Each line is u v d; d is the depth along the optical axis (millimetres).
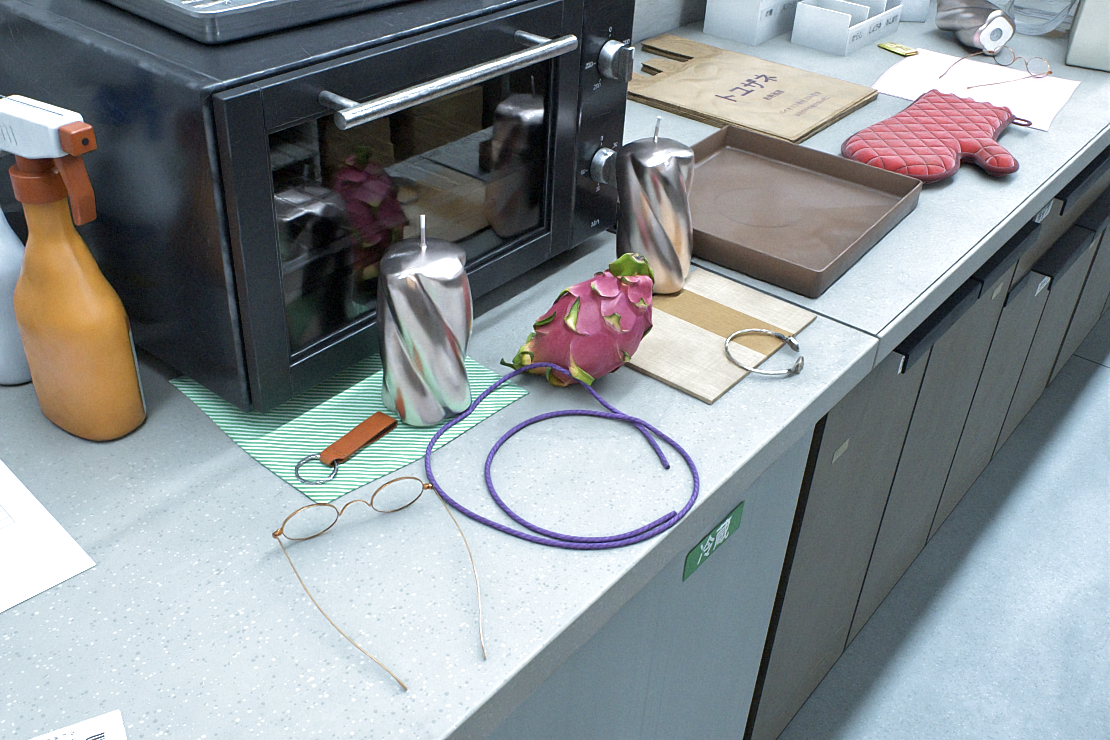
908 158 1225
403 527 719
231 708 593
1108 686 1646
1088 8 1583
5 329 797
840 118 1391
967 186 1237
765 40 1657
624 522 735
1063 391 2312
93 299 725
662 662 919
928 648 1690
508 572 690
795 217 1139
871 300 1006
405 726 589
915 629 1722
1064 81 1567
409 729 587
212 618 645
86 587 661
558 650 659
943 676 1645
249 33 724
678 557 850
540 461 784
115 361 748
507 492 754
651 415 838
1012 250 1262
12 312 794
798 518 1116
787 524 1056
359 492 746
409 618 653
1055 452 2131
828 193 1194
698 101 1391
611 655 818
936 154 1240
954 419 1543
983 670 1659
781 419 843
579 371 832
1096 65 1616
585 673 790
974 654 1685
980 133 1302
